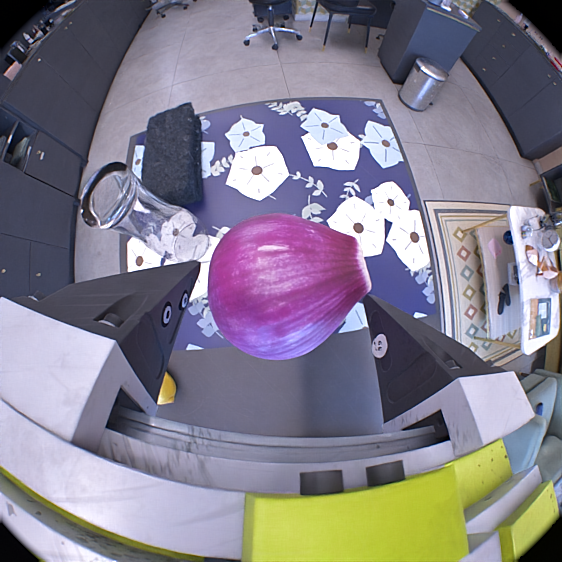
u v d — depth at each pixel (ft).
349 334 1.036
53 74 1.908
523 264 2.205
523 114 2.793
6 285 1.937
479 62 3.200
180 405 1.039
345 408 1.017
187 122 0.921
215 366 1.045
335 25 4.051
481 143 3.726
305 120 1.097
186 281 0.258
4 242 1.888
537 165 3.503
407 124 3.785
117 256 3.799
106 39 2.952
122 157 3.927
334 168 1.076
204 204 1.084
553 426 1.896
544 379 2.481
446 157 3.725
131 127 3.973
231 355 1.046
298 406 1.024
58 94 2.312
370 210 1.060
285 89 3.897
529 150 3.166
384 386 0.251
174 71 4.054
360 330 1.035
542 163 3.286
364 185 1.067
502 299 3.025
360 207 1.062
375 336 0.305
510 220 2.261
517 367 3.419
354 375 1.025
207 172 1.094
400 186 1.062
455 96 3.818
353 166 1.074
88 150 3.949
